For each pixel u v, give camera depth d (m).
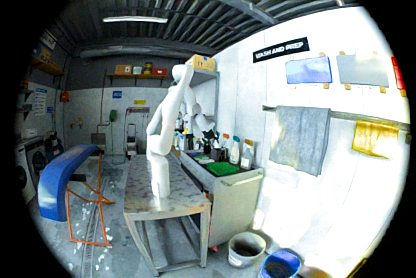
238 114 1.390
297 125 0.559
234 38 3.544
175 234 1.197
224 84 1.588
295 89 0.815
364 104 0.373
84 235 0.670
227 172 0.946
